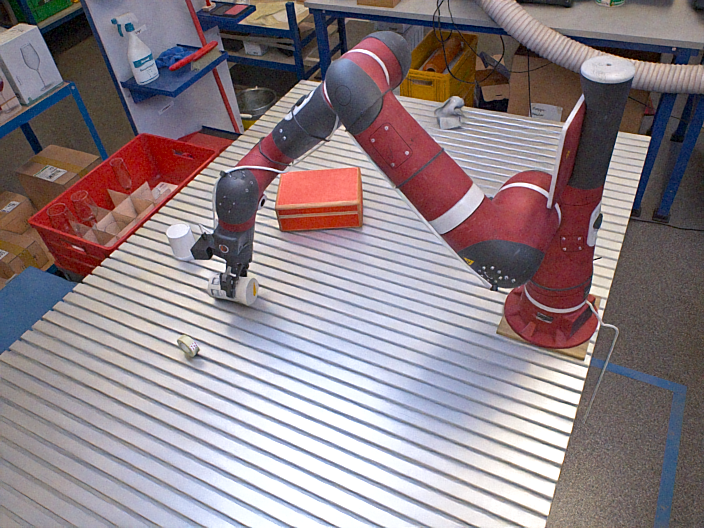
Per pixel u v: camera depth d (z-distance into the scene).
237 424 1.231
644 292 2.398
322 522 1.080
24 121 2.229
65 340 1.446
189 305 1.492
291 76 3.776
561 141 0.908
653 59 2.907
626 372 2.137
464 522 1.051
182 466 1.174
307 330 1.397
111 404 1.297
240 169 1.243
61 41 4.926
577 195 1.059
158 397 1.299
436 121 2.008
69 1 4.616
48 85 2.312
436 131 1.963
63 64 4.582
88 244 1.874
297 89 2.267
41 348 1.447
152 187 2.420
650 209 2.753
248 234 1.307
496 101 3.326
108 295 1.546
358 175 1.665
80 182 2.130
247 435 1.210
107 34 2.167
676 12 2.314
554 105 2.743
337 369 1.308
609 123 0.951
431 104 2.092
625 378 2.120
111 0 2.144
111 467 1.187
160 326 1.466
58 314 1.513
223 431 1.224
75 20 5.251
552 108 2.754
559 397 1.206
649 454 1.910
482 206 0.985
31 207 2.720
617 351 2.206
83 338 1.461
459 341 1.332
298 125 1.208
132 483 1.158
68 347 1.431
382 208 1.699
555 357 1.287
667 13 2.315
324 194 1.616
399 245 1.580
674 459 1.891
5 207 2.647
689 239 2.590
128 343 1.421
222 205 1.236
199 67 2.314
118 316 1.488
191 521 1.105
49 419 1.284
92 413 1.285
